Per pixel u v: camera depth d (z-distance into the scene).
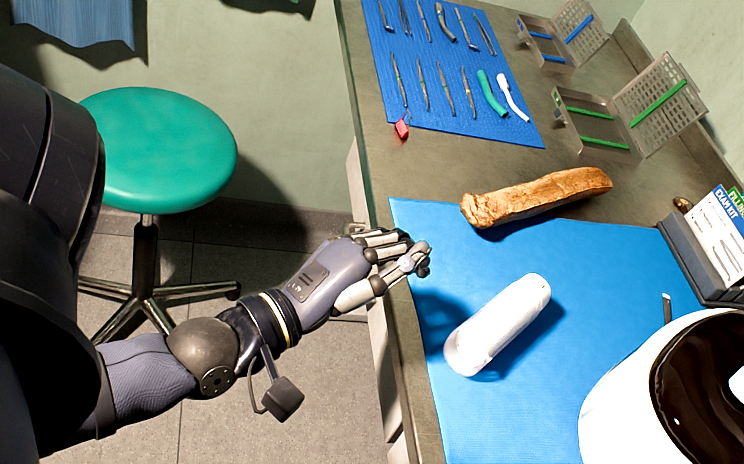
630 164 1.186
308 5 1.464
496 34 1.367
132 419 0.514
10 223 0.187
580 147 1.147
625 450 0.634
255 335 0.565
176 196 1.167
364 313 1.842
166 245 1.838
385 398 0.831
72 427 0.225
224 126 1.330
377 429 1.667
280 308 0.579
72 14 1.315
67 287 0.206
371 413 1.693
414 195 0.930
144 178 1.159
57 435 0.229
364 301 0.601
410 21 1.273
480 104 1.152
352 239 0.627
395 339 0.756
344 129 1.755
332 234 2.067
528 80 1.276
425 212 0.912
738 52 1.299
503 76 1.209
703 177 1.243
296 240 2.009
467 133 1.076
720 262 0.981
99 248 1.760
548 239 0.961
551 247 0.951
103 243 1.775
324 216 2.005
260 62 1.558
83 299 1.644
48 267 0.196
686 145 1.308
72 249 0.226
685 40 1.441
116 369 0.502
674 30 1.477
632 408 0.634
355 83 1.073
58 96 0.243
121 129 1.221
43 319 0.181
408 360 0.734
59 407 0.217
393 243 0.621
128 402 0.501
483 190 0.991
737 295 0.980
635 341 0.875
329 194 1.937
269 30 1.497
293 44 1.534
